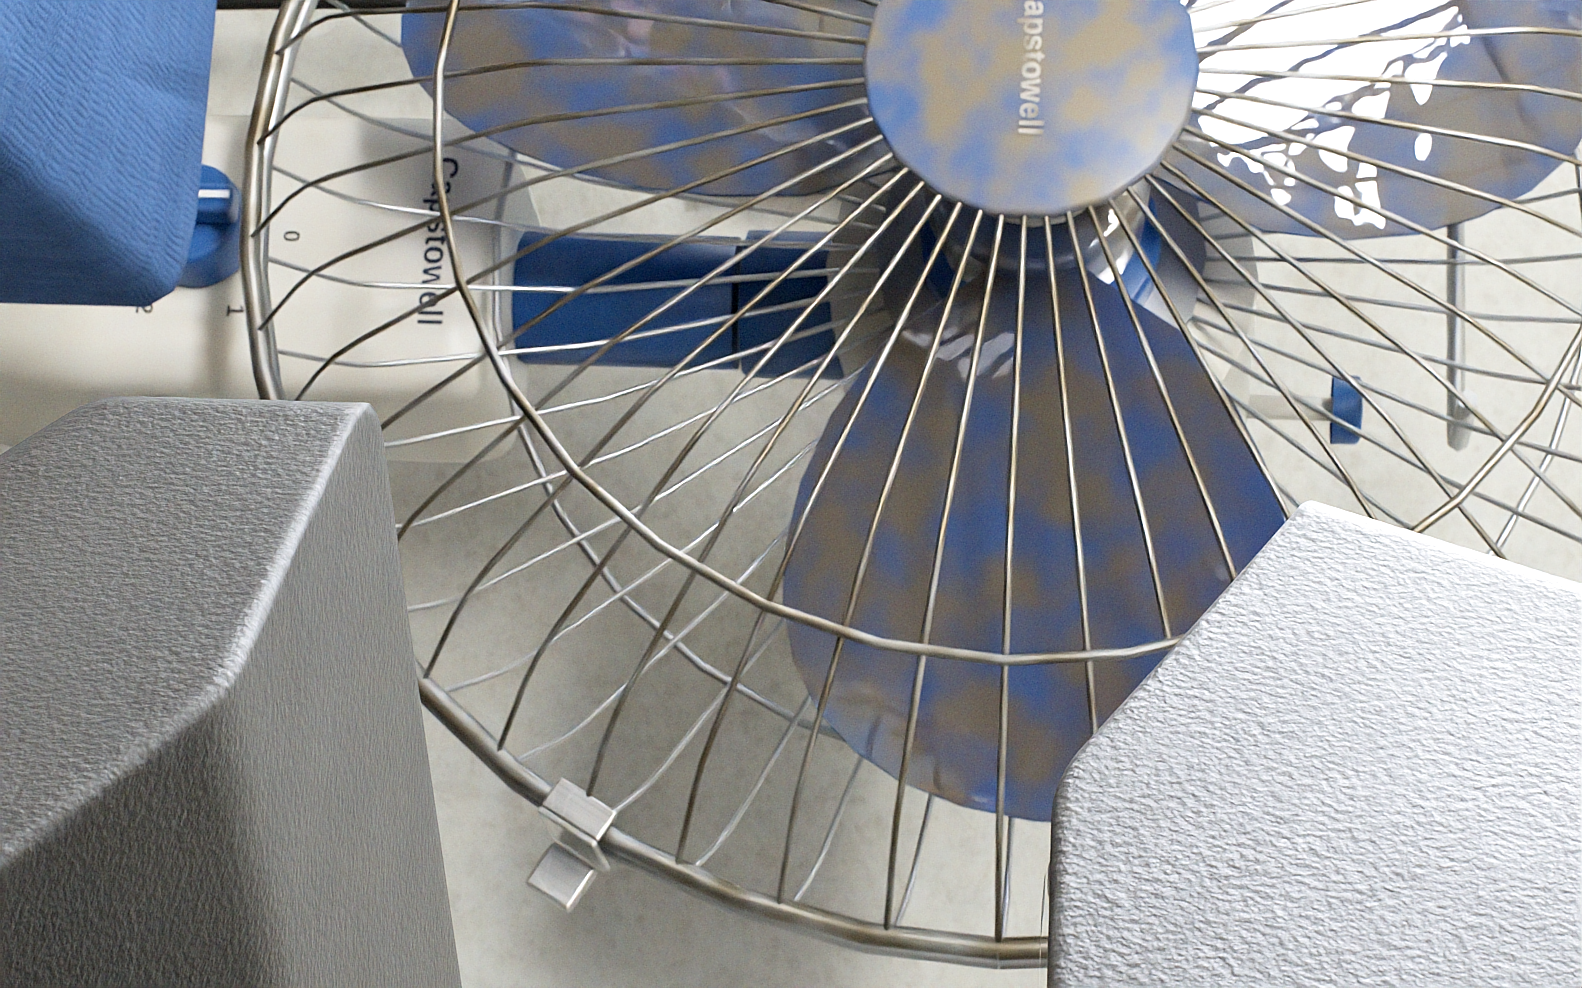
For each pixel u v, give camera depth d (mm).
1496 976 119
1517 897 124
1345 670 136
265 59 1024
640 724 1303
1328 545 144
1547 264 1300
